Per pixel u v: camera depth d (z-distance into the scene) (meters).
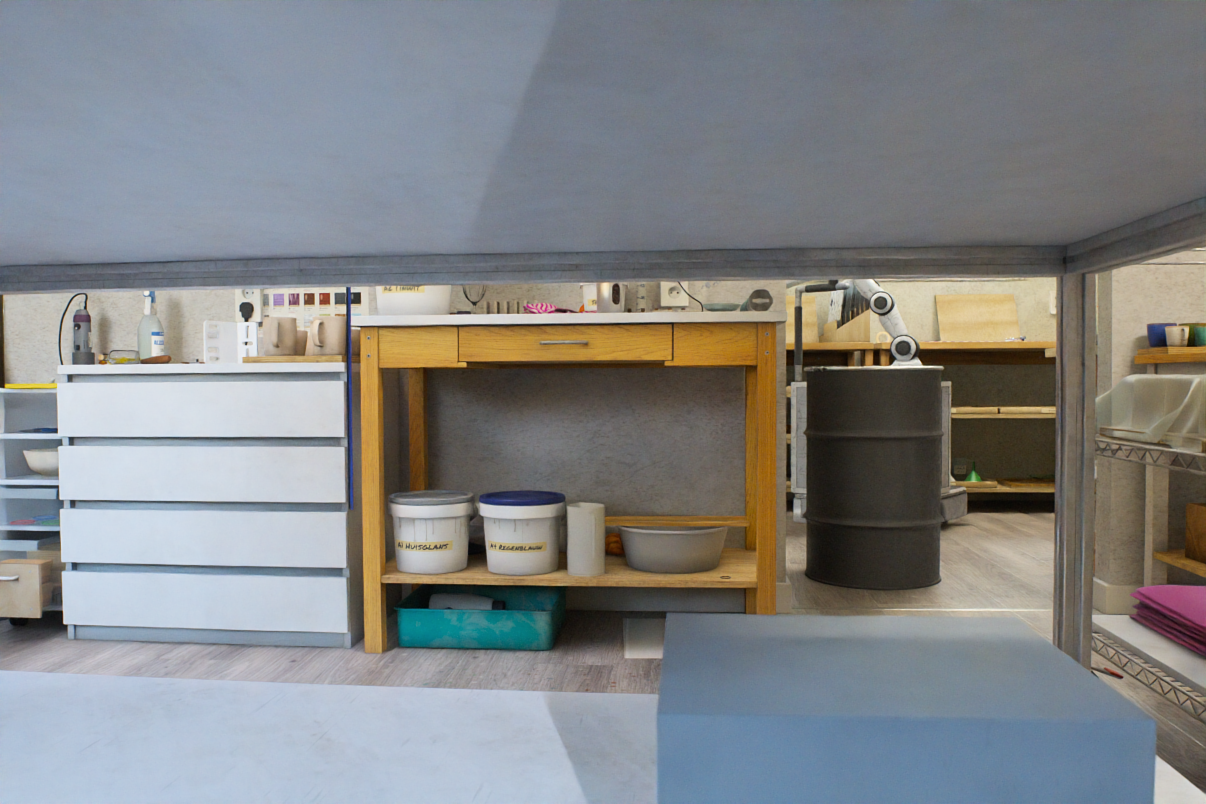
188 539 2.507
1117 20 0.491
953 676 0.668
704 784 0.601
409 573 2.481
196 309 3.014
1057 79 0.593
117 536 2.525
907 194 0.974
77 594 2.539
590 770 1.139
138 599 2.524
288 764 1.155
